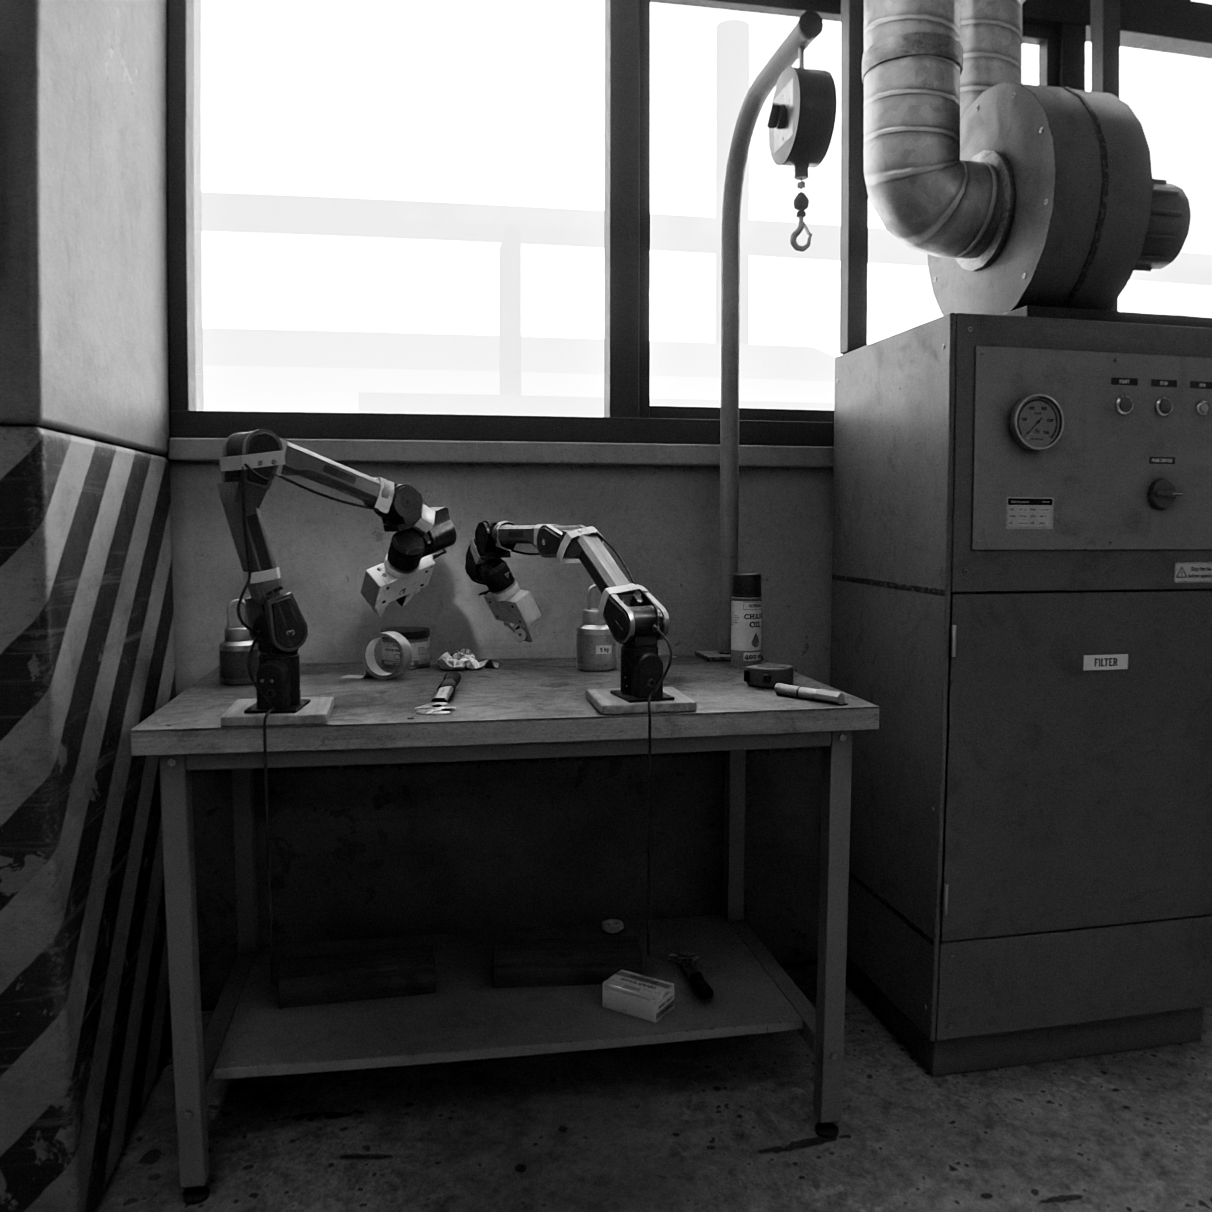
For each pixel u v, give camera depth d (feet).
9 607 4.709
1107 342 6.325
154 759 6.641
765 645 8.082
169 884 5.175
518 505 7.660
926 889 6.489
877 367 7.135
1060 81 8.223
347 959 6.612
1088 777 6.503
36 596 4.729
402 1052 5.816
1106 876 6.579
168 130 7.012
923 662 6.523
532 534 6.506
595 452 7.622
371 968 6.482
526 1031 6.075
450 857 7.742
